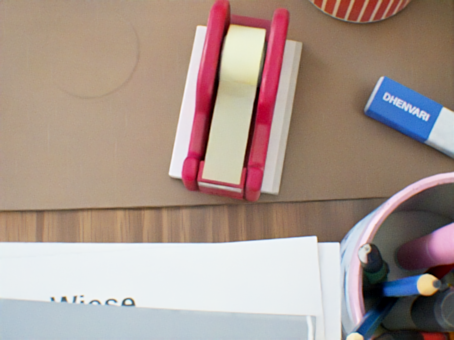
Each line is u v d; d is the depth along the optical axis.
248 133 0.438
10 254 0.362
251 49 0.405
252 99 0.442
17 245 0.362
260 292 0.356
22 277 0.359
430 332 0.364
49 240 0.448
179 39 0.466
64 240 0.447
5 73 0.464
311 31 0.465
